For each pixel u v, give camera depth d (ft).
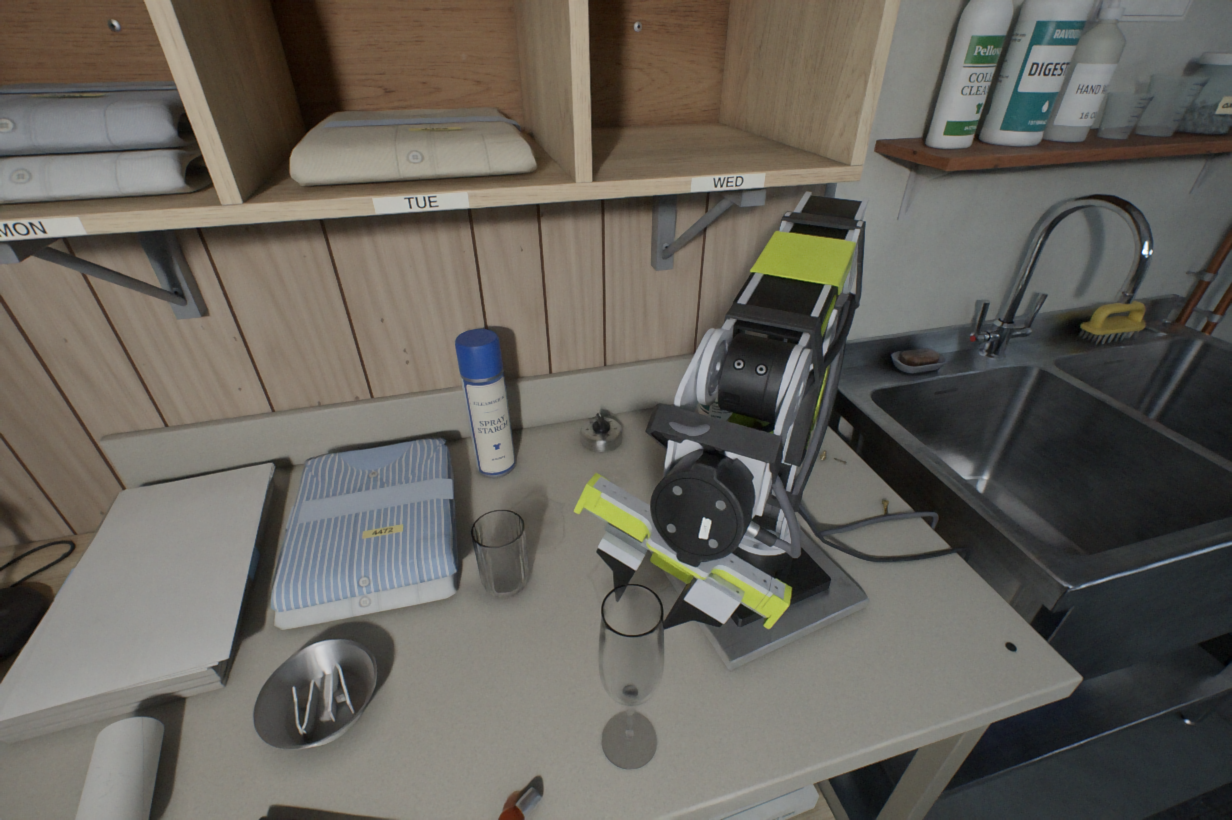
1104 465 3.654
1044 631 2.929
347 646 2.122
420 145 1.692
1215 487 3.115
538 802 1.760
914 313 3.916
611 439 3.233
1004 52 3.072
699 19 2.557
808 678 2.130
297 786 1.825
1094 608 2.623
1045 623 2.866
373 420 3.139
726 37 2.628
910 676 2.137
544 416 3.438
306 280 2.728
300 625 2.269
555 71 1.772
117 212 1.461
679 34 2.568
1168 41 3.312
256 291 2.693
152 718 1.878
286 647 2.233
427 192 1.637
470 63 2.411
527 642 2.253
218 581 2.302
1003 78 2.887
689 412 1.180
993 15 2.566
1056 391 3.895
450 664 2.175
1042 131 2.931
